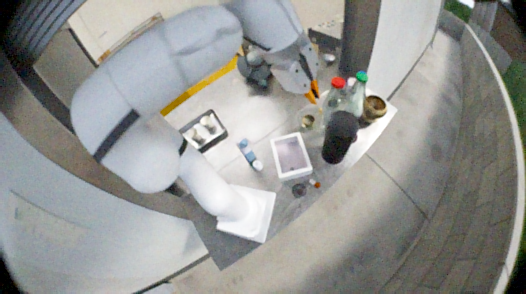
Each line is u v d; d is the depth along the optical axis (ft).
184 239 2.255
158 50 0.333
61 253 0.582
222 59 0.473
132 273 1.988
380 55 2.259
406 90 6.135
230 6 0.541
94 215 0.848
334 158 1.805
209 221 1.885
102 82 0.268
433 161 4.214
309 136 2.242
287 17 0.528
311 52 0.792
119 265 1.533
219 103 2.932
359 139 2.068
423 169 4.223
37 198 0.323
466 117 3.899
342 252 3.753
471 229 1.201
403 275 2.484
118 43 6.358
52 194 0.455
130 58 0.300
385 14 1.489
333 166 1.961
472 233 1.101
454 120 4.647
